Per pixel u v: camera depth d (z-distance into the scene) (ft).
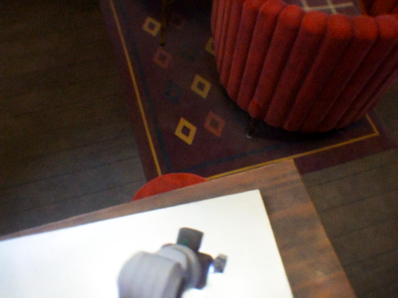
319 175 5.539
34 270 2.363
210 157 5.558
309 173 5.545
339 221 5.242
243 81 4.655
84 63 6.215
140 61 6.278
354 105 4.531
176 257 1.051
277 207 2.684
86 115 5.779
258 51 4.068
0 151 5.438
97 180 5.320
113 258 2.421
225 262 1.431
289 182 2.775
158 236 2.499
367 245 5.113
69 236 2.468
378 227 5.234
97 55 6.303
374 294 4.834
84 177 5.330
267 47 3.968
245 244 2.506
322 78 3.976
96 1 6.849
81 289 2.328
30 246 2.426
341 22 3.435
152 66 6.246
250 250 2.490
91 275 2.368
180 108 5.907
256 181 2.765
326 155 5.675
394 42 3.527
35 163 5.384
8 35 6.391
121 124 5.742
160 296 0.863
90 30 6.537
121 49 6.369
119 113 5.827
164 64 6.277
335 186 5.475
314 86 4.109
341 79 3.964
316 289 2.450
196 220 2.561
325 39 3.527
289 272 2.488
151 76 6.153
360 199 5.405
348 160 5.661
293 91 4.280
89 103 5.878
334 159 5.652
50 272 2.363
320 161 5.625
